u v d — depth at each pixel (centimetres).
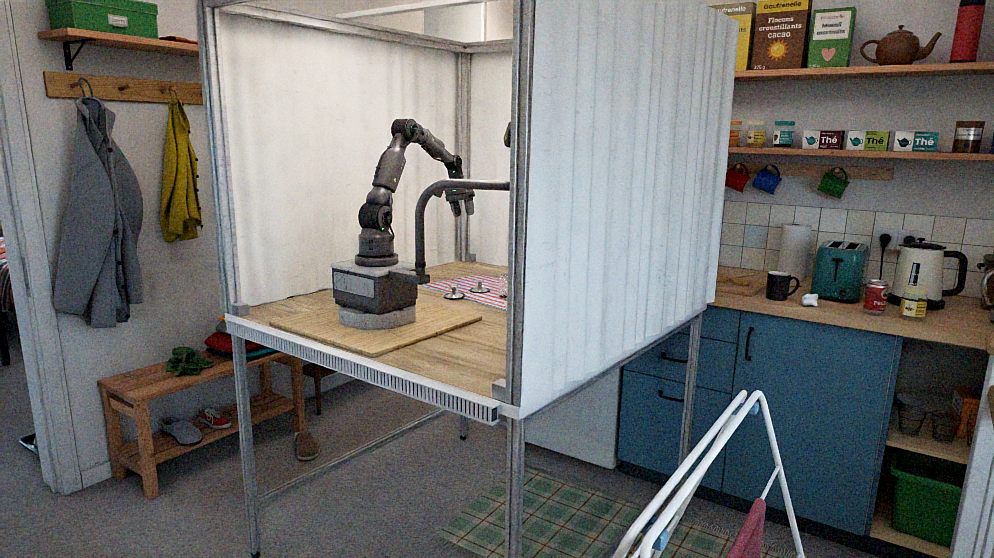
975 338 194.7
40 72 232.7
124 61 255.7
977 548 125.2
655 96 166.3
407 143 195.5
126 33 234.6
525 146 125.0
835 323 216.0
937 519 217.9
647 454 268.8
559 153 132.6
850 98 254.2
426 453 299.6
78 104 229.7
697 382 250.6
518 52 122.4
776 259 280.0
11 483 267.6
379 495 264.2
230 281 199.7
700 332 233.4
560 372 146.9
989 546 114.6
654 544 80.9
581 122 138.4
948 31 233.2
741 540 102.3
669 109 173.6
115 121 256.1
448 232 288.4
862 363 216.4
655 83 165.3
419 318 197.4
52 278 245.5
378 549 230.1
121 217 248.7
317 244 232.3
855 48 250.2
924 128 242.5
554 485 273.3
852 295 229.3
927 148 229.7
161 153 273.1
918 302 207.2
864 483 223.0
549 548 231.6
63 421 255.0
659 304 188.7
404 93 254.2
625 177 158.6
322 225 232.0
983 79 230.1
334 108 227.9
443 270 273.0
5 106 224.6
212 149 191.5
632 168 161.7
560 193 135.5
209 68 185.0
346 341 174.5
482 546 232.0
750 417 241.4
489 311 211.5
